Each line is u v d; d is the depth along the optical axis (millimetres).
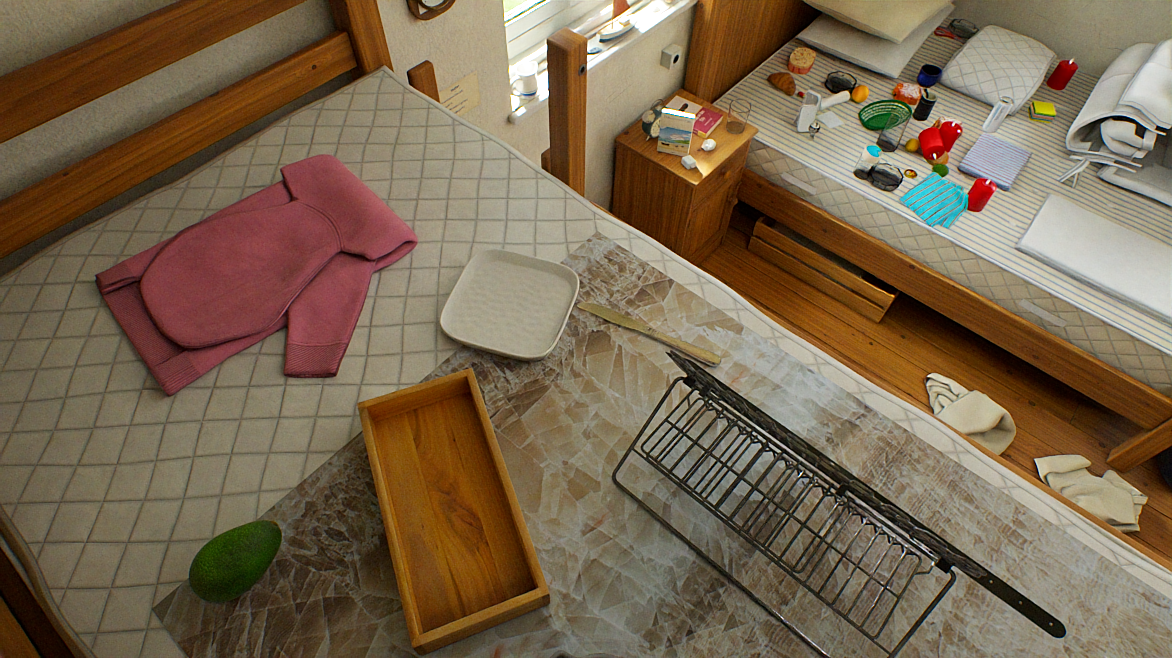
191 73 1176
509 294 1021
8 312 988
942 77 2788
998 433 2451
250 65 1251
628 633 756
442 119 1267
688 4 2292
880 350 2663
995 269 2286
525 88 1912
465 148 1221
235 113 1211
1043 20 2987
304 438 885
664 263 1076
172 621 751
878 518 729
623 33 2145
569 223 1120
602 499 845
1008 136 2652
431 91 1447
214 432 887
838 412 925
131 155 1111
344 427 896
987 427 2375
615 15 2099
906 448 896
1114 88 2466
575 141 1139
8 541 808
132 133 1155
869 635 724
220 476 852
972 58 2739
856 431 909
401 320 998
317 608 763
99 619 753
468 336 975
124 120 1134
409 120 1262
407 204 1136
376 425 884
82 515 819
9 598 849
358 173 1177
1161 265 2254
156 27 1035
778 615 766
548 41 1005
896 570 762
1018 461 2403
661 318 1010
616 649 746
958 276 2396
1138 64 2545
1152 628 773
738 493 854
